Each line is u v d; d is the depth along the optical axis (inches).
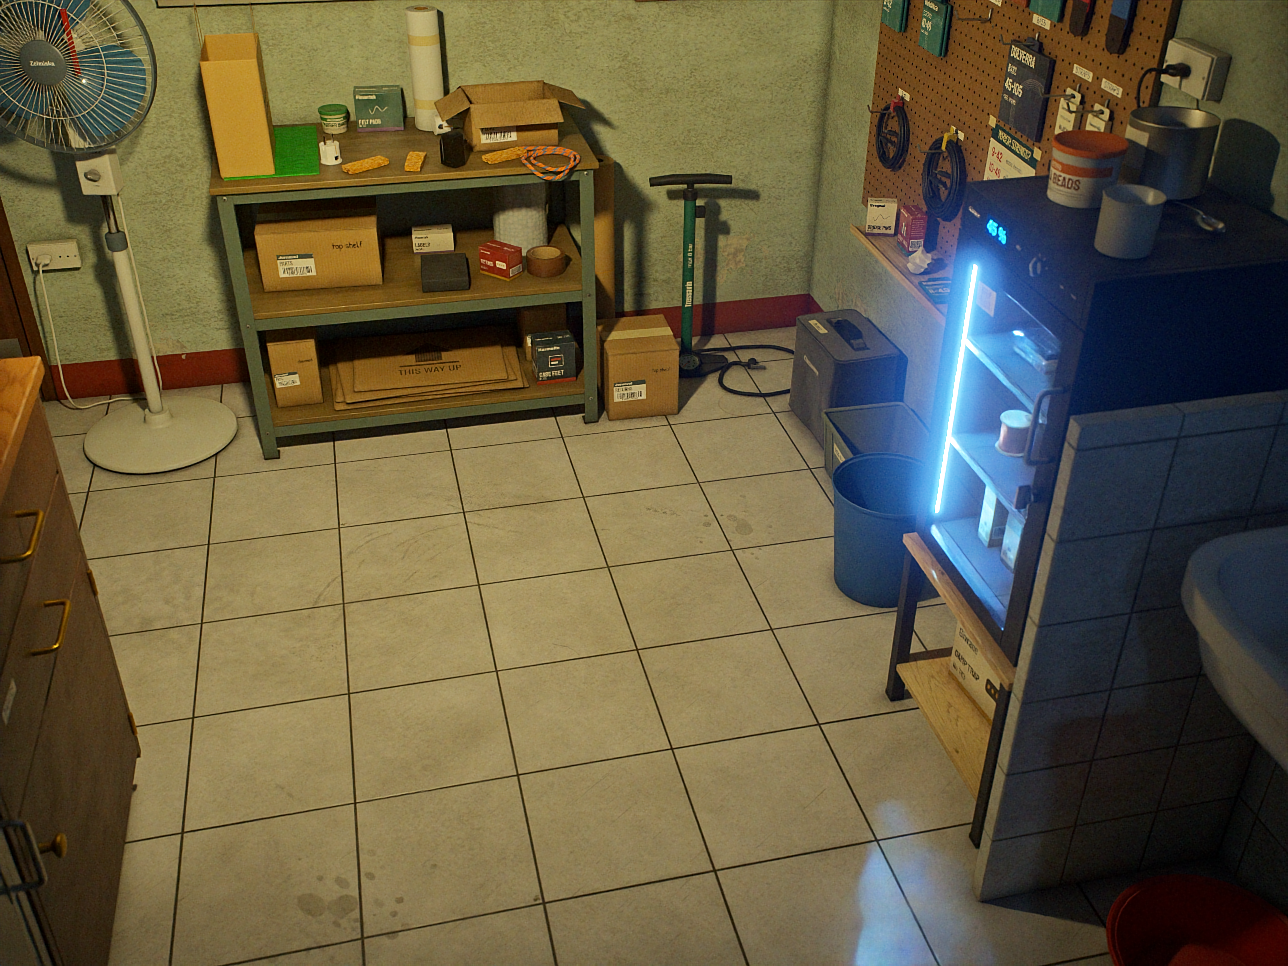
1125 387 72.27
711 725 101.11
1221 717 82.40
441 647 108.84
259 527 123.63
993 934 84.92
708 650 108.71
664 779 96.22
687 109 143.36
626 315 155.21
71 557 80.53
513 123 123.70
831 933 84.84
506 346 145.44
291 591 115.23
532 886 87.87
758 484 130.57
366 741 99.44
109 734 84.84
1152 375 72.26
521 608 113.35
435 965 82.62
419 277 133.08
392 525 124.02
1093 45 92.43
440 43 133.46
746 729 100.76
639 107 141.95
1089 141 76.56
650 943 84.07
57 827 70.69
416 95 130.60
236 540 121.83
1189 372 72.77
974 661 96.27
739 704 103.15
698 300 156.42
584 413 142.60
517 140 127.46
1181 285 69.40
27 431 74.18
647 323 143.13
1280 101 76.18
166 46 127.66
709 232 151.95
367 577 117.03
